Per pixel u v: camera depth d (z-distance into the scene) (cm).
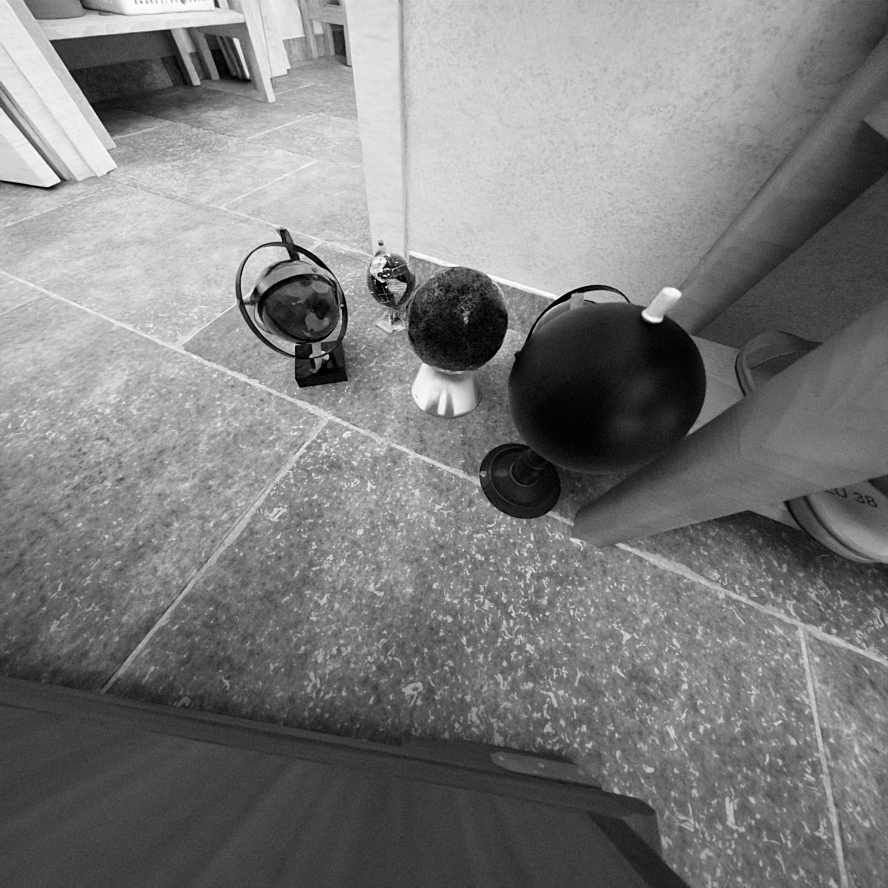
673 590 33.4
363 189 84.5
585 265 43.3
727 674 29.6
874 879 23.2
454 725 26.6
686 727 27.4
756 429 17.1
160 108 112.6
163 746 16.8
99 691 26.6
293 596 31.1
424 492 37.9
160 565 32.0
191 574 31.7
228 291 57.1
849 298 34.5
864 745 27.4
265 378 46.3
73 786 12.9
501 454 40.2
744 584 34.2
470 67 33.1
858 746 27.3
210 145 95.7
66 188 75.3
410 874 11.3
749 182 31.1
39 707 18.7
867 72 20.4
